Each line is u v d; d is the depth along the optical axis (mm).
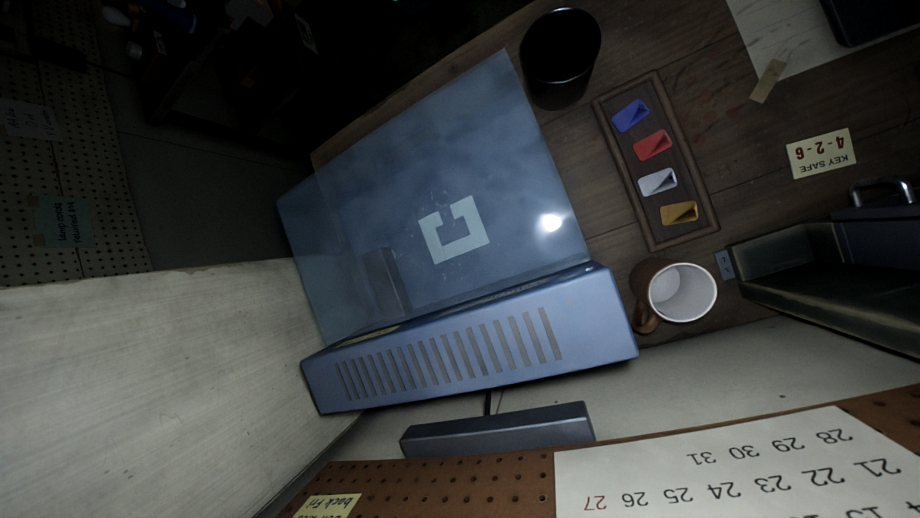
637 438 245
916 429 143
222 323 373
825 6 284
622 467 219
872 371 213
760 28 317
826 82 300
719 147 354
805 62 305
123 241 750
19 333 207
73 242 648
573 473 233
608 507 191
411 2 1286
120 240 744
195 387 318
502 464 281
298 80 1037
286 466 379
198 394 319
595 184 418
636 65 376
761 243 336
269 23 1117
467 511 238
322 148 595
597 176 415
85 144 723
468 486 268
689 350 373
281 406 407
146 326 295
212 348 351
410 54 1435
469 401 487
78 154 703
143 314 296
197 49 752
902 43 265
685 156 363
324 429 457
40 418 203
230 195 1135
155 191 879
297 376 449
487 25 1278
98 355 251
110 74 837
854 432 160
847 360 237
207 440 309
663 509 173
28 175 599
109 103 805
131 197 799
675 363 359
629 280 409
